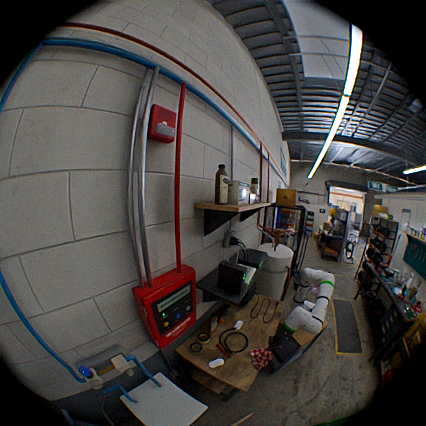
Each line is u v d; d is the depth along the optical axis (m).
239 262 1.041
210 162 0.751
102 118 0.271
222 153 0.839
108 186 0.353
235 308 1.156
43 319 0.151
